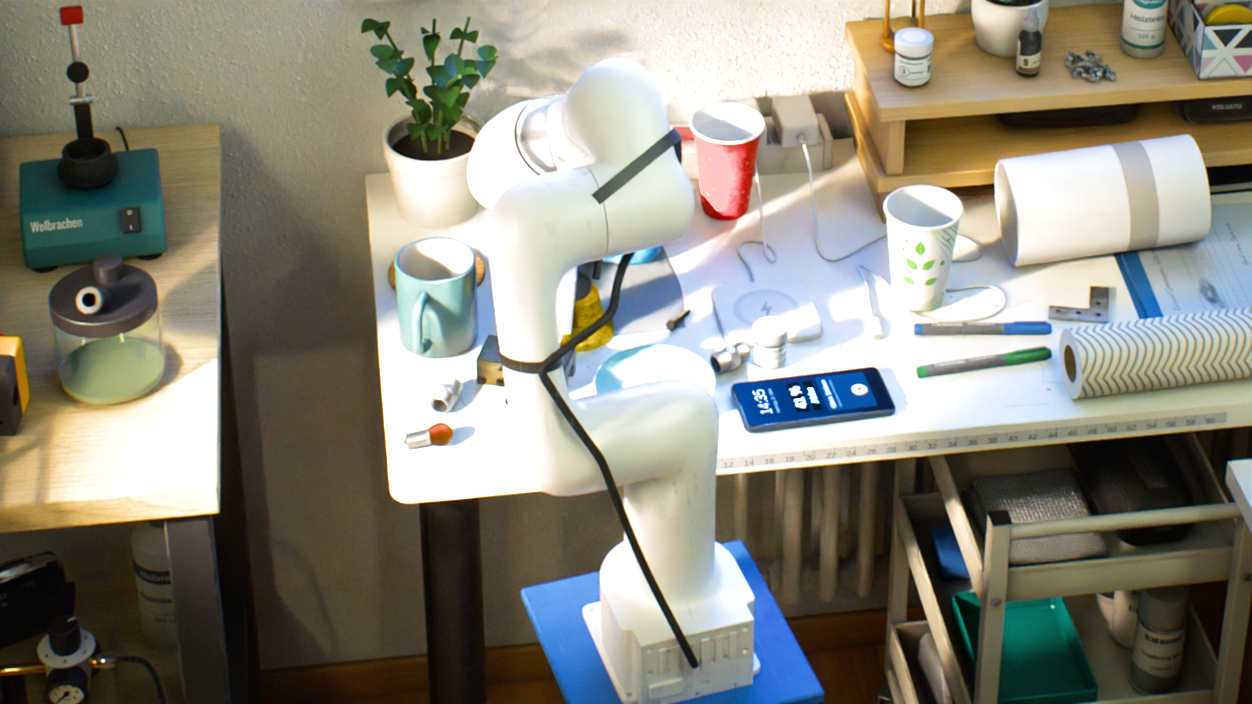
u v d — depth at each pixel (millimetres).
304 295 3052
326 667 3310
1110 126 2956
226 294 3035
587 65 2964
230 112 2922
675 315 2748
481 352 2641
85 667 2663
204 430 2428
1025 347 2710
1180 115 2954
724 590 2401
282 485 3176
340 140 2961
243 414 3118
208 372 2502
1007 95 2836
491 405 2618
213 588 2426
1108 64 2894
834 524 3190
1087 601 3030
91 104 2891
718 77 2998
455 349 2677
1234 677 2815
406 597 3288
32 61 2855
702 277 2809
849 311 2760
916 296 2746
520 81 2961
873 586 3256
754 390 2626
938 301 2759
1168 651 2865
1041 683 2911
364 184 2993
